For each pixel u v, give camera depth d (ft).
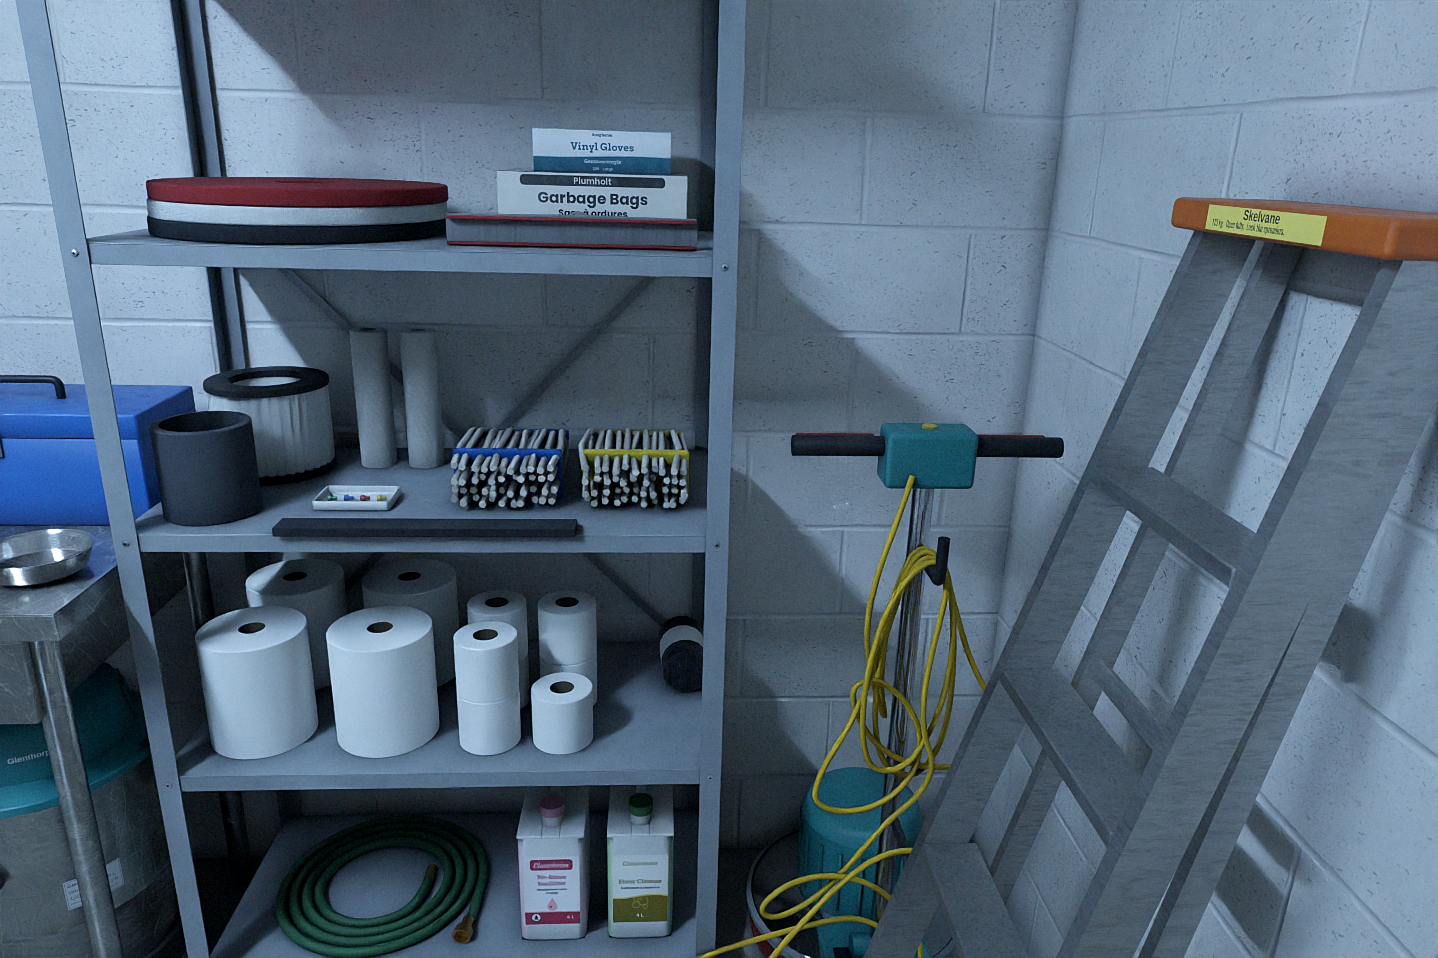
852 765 7.274
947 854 4.605
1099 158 5.415
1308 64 3.686
